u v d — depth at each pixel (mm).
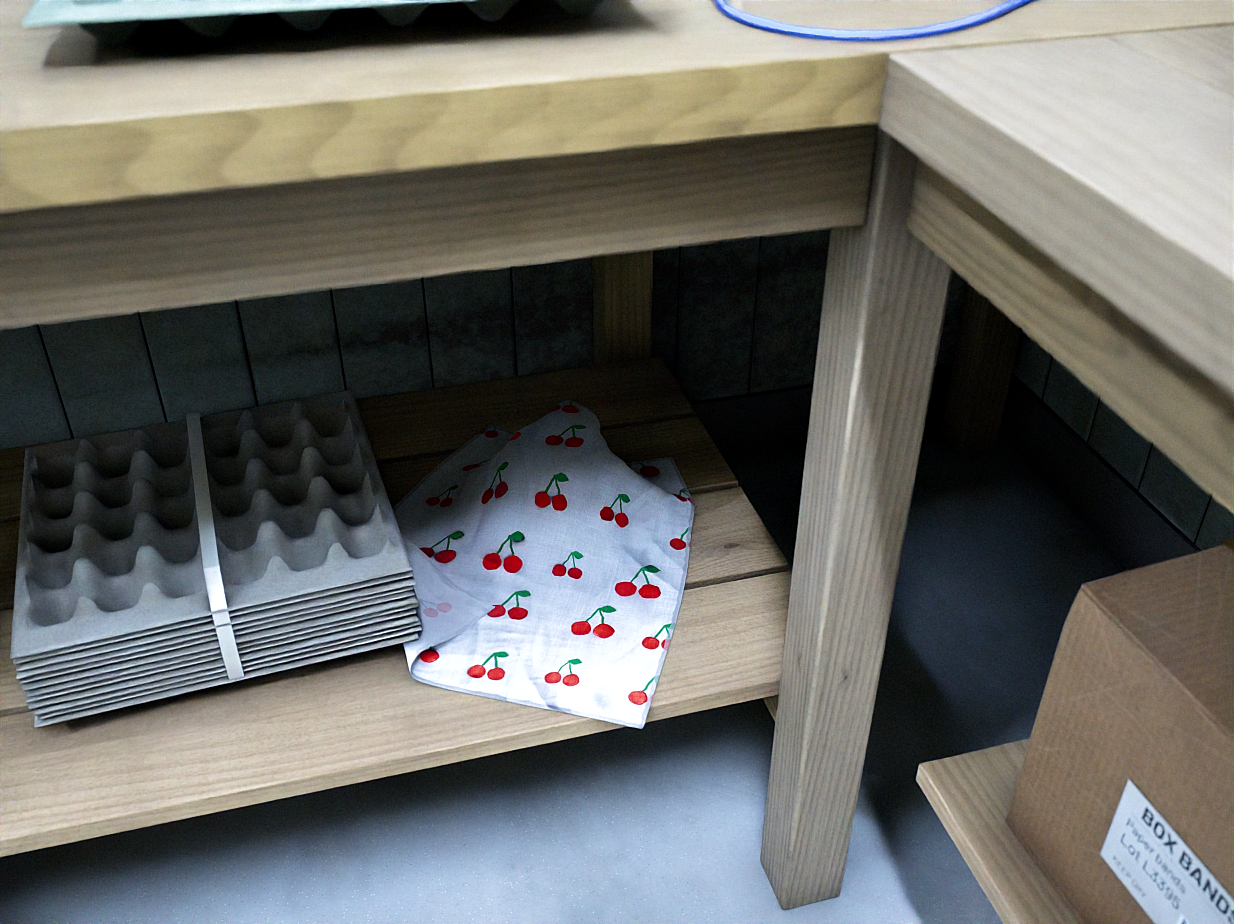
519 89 570
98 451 1122
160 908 1114
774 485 1657
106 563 1011
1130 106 540
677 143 661
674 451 1302
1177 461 517
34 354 1354
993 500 1628
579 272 1482
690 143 663
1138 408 536
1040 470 1667
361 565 990
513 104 573
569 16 662
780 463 1700
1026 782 863
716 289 1549
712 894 1126
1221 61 596
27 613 946
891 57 603
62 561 1007
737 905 1117
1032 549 1543
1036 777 849
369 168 572
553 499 1158
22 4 685
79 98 550
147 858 1159
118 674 945
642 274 1408
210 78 574
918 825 1190
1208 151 495
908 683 1349
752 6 679
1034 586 1484
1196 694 683
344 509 1071
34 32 639
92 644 924
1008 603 1458
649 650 1050
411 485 1251
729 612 1092
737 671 1031
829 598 887
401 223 644
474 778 1239
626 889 1131
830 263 783
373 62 594
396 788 1229
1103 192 460
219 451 1155
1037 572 1505
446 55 603
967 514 1603
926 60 596
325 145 560
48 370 1371
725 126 609
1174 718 698
